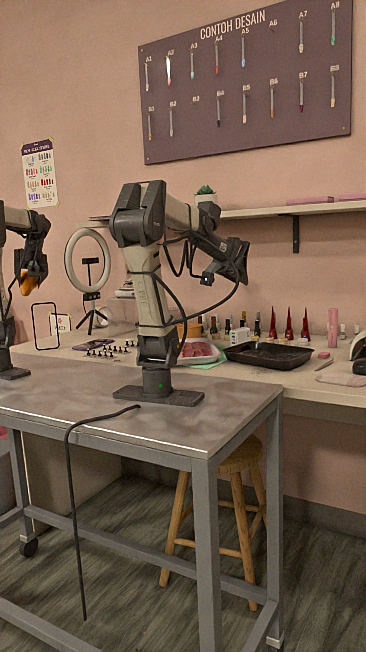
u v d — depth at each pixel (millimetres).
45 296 2288
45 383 1150
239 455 1414
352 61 1405
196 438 790
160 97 1744
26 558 1653
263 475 1845
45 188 2149
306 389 1053
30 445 1724
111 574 1555
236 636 1286
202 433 809
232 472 1363
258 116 1570
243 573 1532
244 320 1701
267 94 1541
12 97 2150
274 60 1508
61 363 1341
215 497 775
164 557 1325
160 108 1753
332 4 1390
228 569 1554
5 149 2237
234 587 1204
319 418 1638
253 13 1513
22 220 1363
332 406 1605
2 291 1247
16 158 2211
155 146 1796
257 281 1702
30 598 1461
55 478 1845
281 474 1090
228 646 1255
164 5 1680
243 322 1640
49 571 1581
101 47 1851
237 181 1667
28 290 1556
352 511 1682
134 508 1941
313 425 1697
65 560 1634
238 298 1754
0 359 1238
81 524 1501
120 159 1907
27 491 1623
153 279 901
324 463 1703
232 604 1402
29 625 1104
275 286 1670
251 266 1702
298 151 1538
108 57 1843
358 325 1497
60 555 1662
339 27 1393
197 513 772
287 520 1810
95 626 1342
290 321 1552
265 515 1606
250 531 1449
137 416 903
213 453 758
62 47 1949
